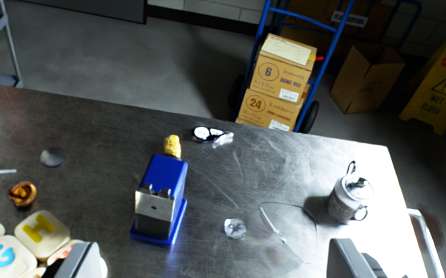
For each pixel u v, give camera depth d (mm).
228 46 2761
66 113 838
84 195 711
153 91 2300
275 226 741
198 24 2866
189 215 723
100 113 856
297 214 769
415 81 2677
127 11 2678
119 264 637
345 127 2393
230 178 799
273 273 675
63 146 778
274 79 1744
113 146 801
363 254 133
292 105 1804
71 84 2216
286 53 1706
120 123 847
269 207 768
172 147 785
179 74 2450
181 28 2811
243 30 2885
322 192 818
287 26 2729
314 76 2702
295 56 1703
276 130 921
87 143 794
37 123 805
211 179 789
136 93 2262
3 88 855
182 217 718
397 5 2653
